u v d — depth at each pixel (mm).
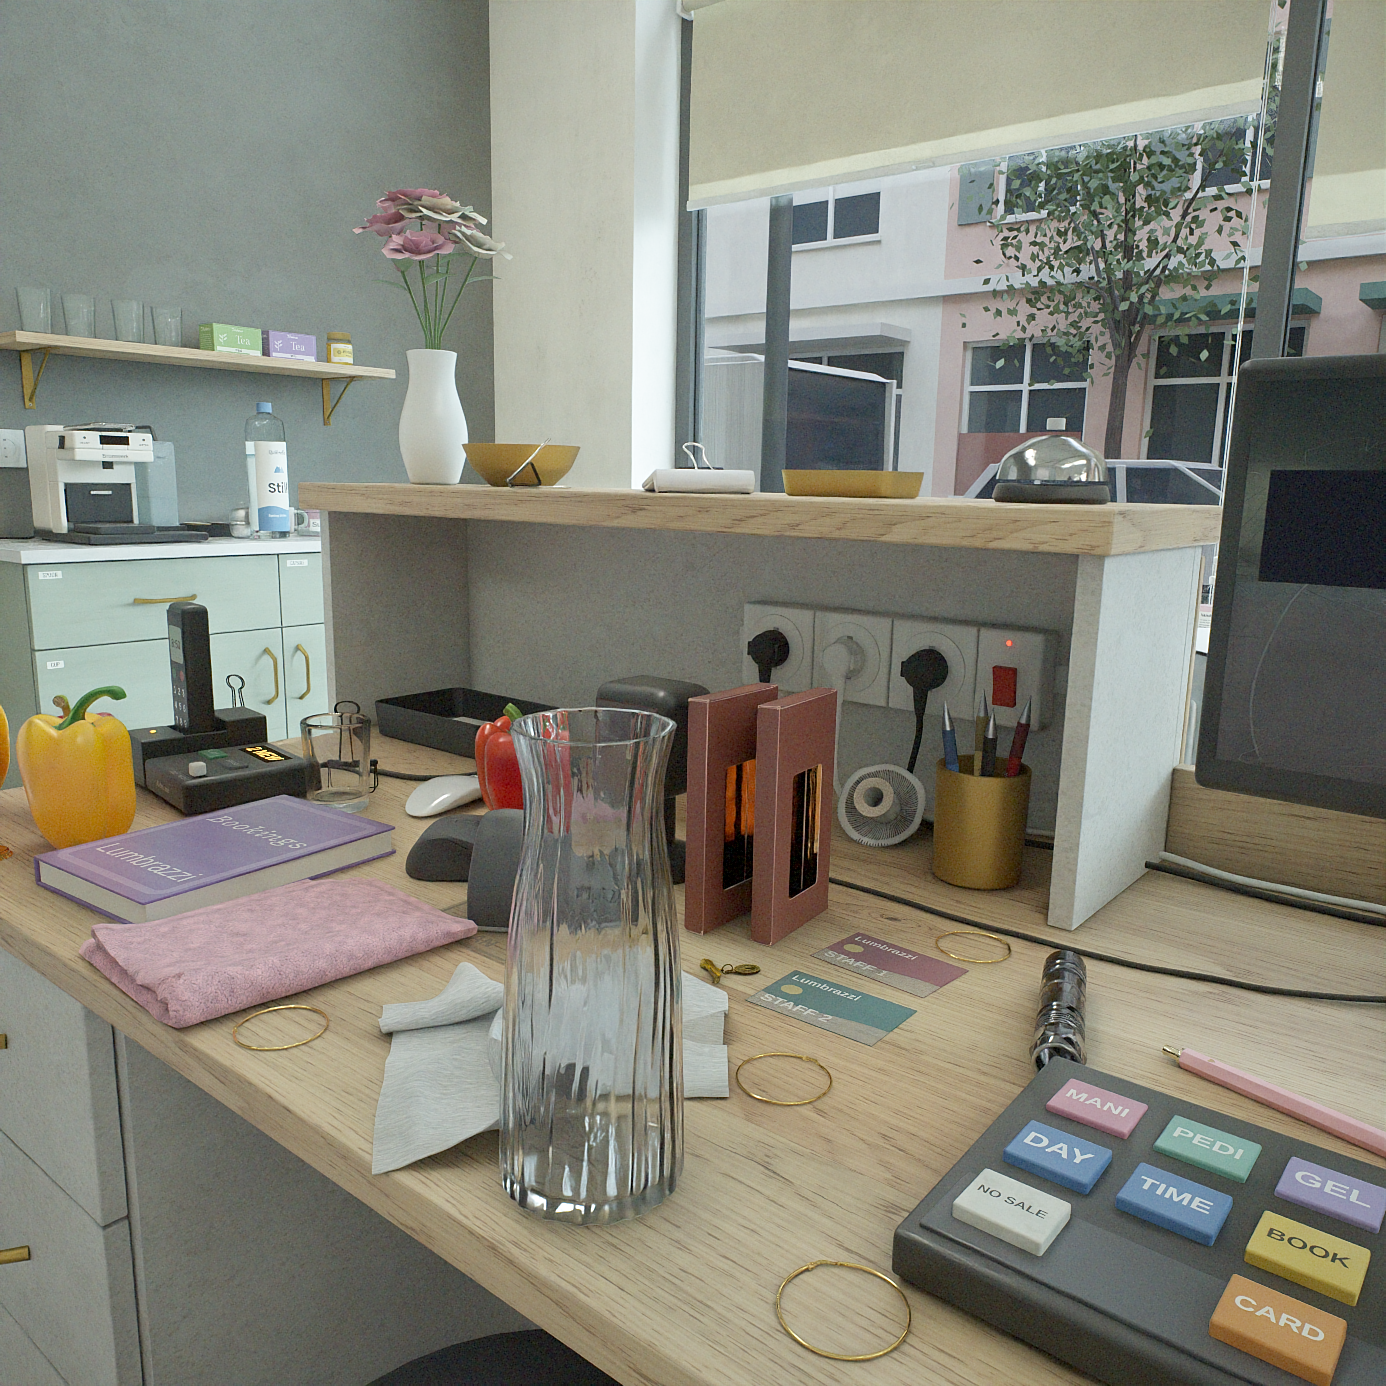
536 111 3309
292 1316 872
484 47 3380
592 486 3372
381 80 3130
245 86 2838
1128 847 846
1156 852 907
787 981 685
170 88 2699
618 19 3071
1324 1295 392
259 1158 829
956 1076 581
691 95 3157
